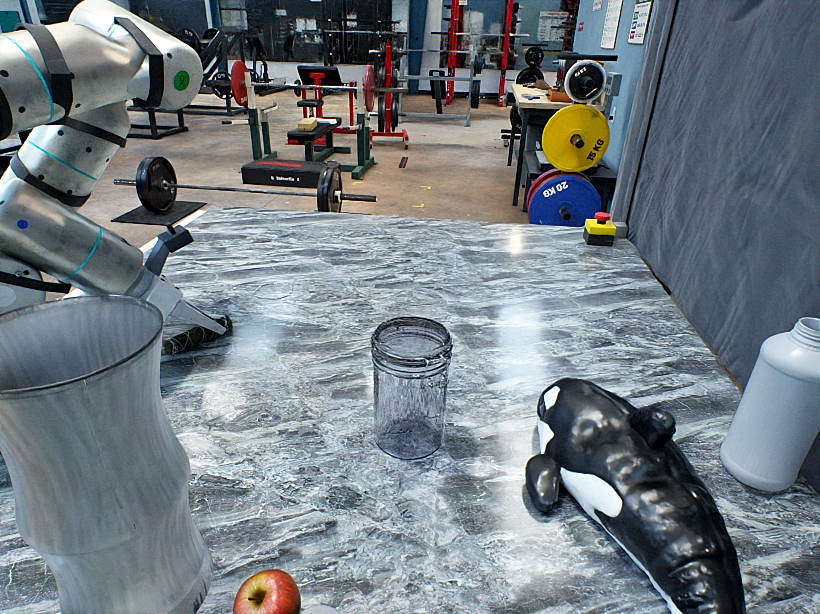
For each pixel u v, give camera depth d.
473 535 0.596
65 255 0.729
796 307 0.733
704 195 1.056
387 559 0.566
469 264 1.296
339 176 4.211
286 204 4.694
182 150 6.610
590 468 0.605
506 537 0.594
